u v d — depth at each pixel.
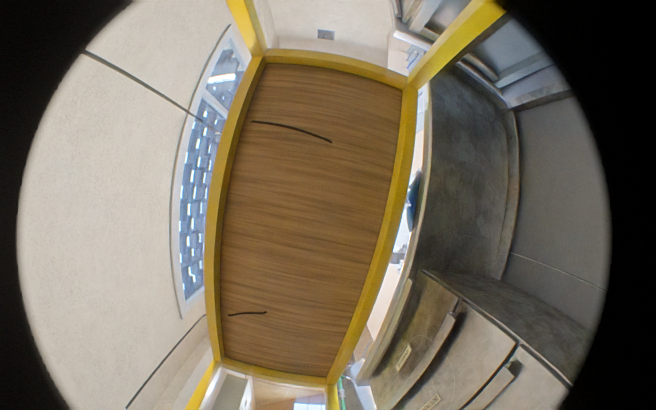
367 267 0.442
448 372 0.187
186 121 0.953
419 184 0.376
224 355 0.511
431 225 0.364
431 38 0.226
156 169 0.849
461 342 0.190
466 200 0.350
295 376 0.514
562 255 0.134
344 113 0.362
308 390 5.540
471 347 0.165
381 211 0.413
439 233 0.368
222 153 0.346
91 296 0.384
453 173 0.336
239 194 0.403
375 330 1.317
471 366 0.148
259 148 0.380
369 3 0.769
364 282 0.451
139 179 0.717
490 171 0.329
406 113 0.325
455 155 0.326
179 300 1.272
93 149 0.308
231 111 0.323
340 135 0.375
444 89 0.284
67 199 0.222
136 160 0.645
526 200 0.279
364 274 0.446
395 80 0.308
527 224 0.279
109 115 0.318
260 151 0.382
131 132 0.524
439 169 0.336
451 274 0.361
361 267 0.442
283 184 0.399
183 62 0.606
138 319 0.756
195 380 1.195
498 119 0.286
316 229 0.421
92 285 0.403
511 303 0.191
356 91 0.347
